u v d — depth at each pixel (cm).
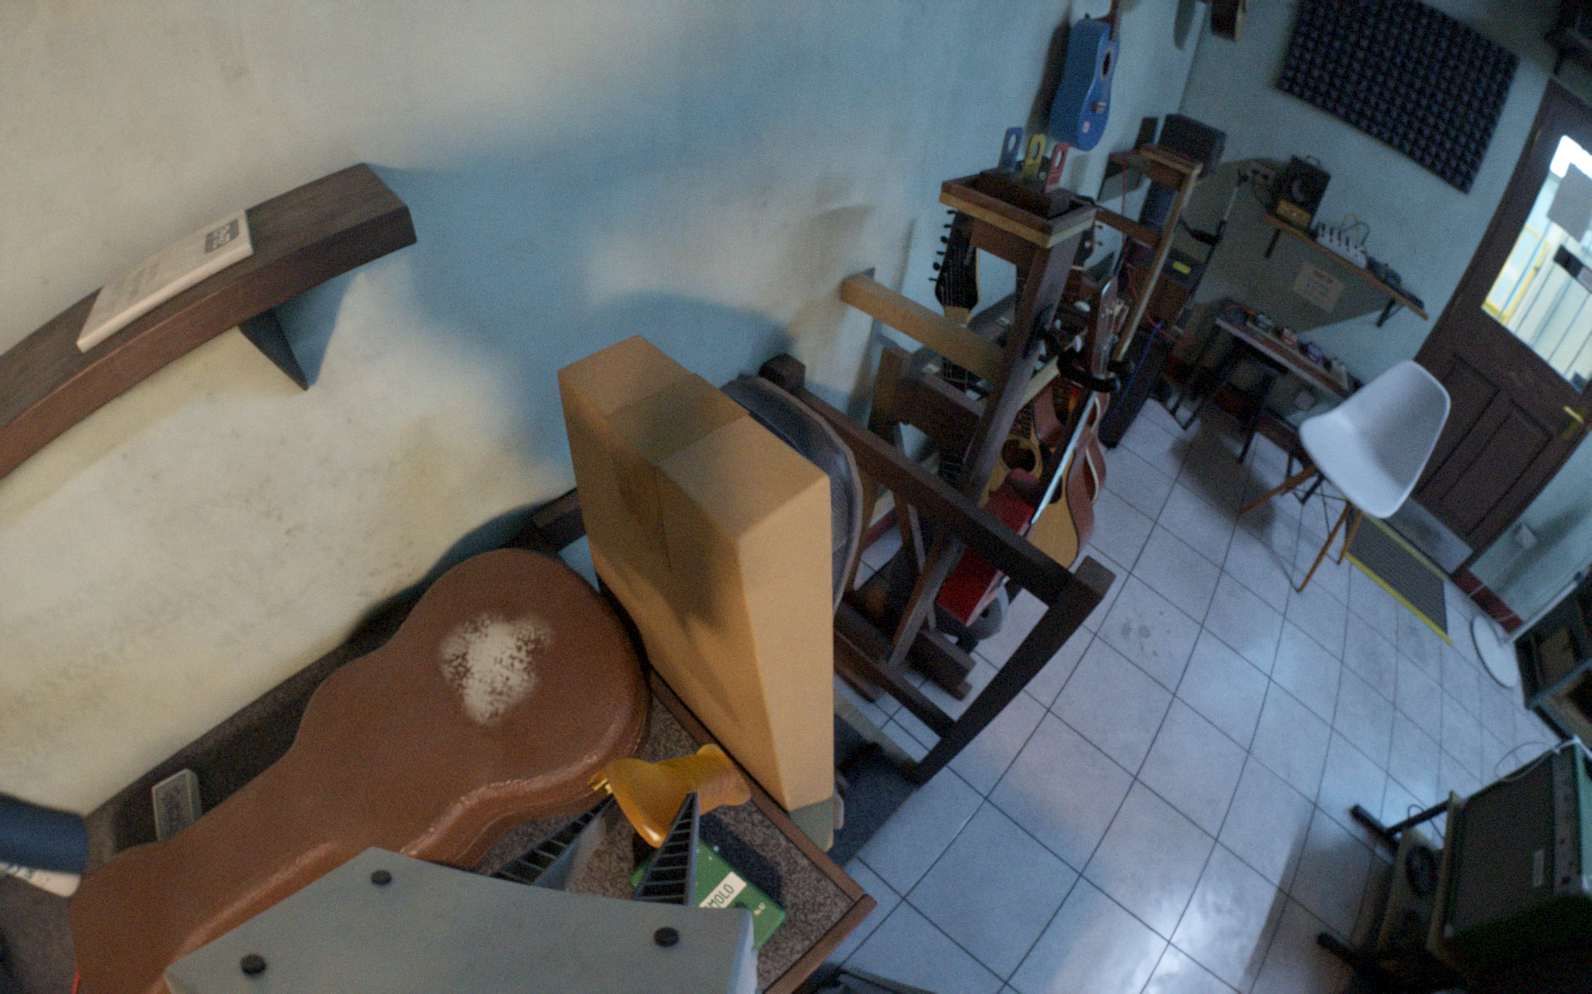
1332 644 139.1
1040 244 53.4
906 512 115.9
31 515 20.4
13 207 13.0
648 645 51.1
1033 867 102.2
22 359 14.8
